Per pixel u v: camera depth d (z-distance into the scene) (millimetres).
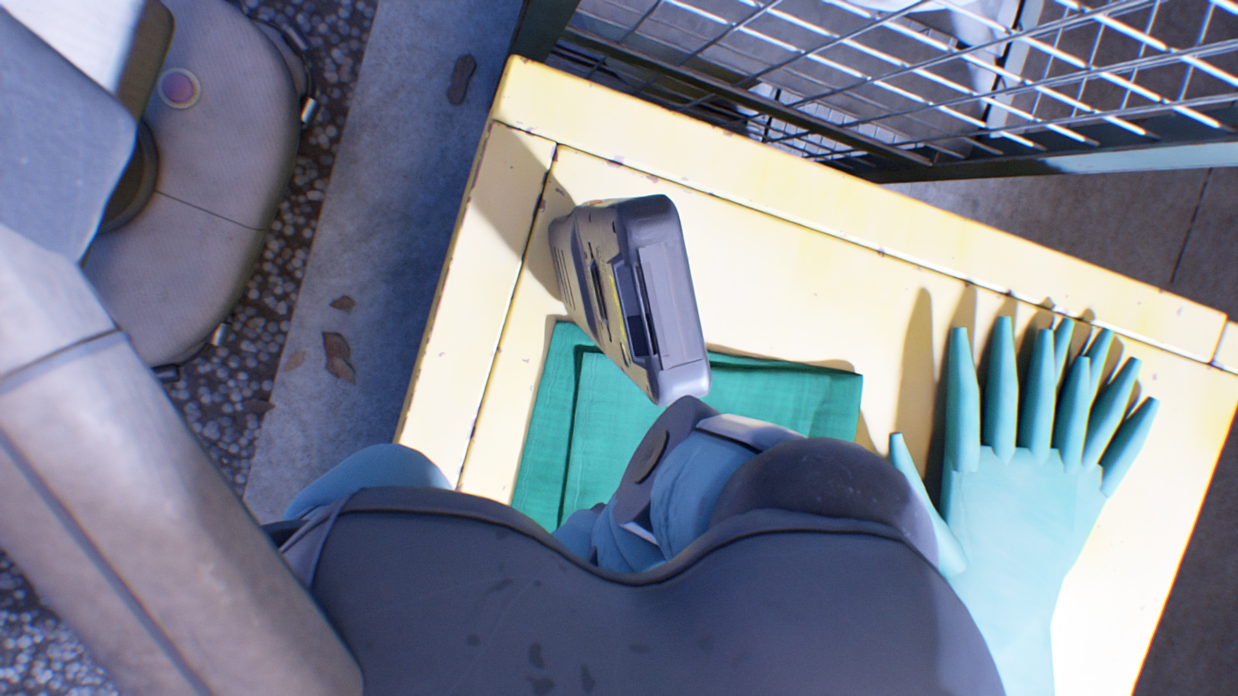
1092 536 577
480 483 478
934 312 525
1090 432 544
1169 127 551
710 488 99
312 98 1158
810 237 500
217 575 52
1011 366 510
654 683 67
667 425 130
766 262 496
